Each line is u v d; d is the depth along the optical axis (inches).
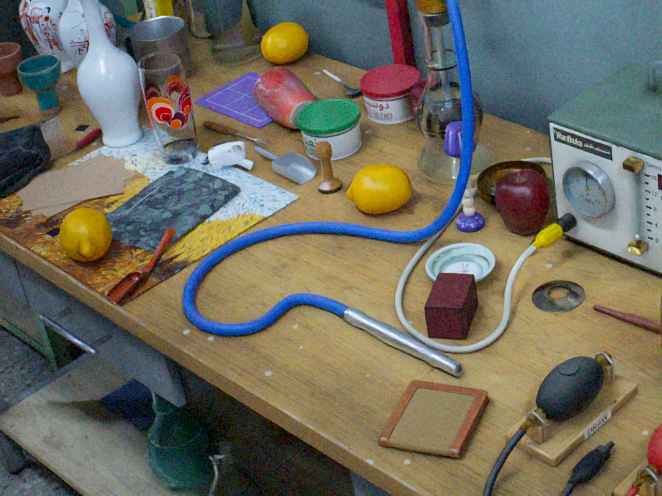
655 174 69.83
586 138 72.14
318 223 80.00
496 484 60.87
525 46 87.44
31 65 96.50
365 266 76.84
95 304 77.00
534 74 87.94
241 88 97.37
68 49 97.09
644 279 73.53
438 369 68.35
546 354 68.68
